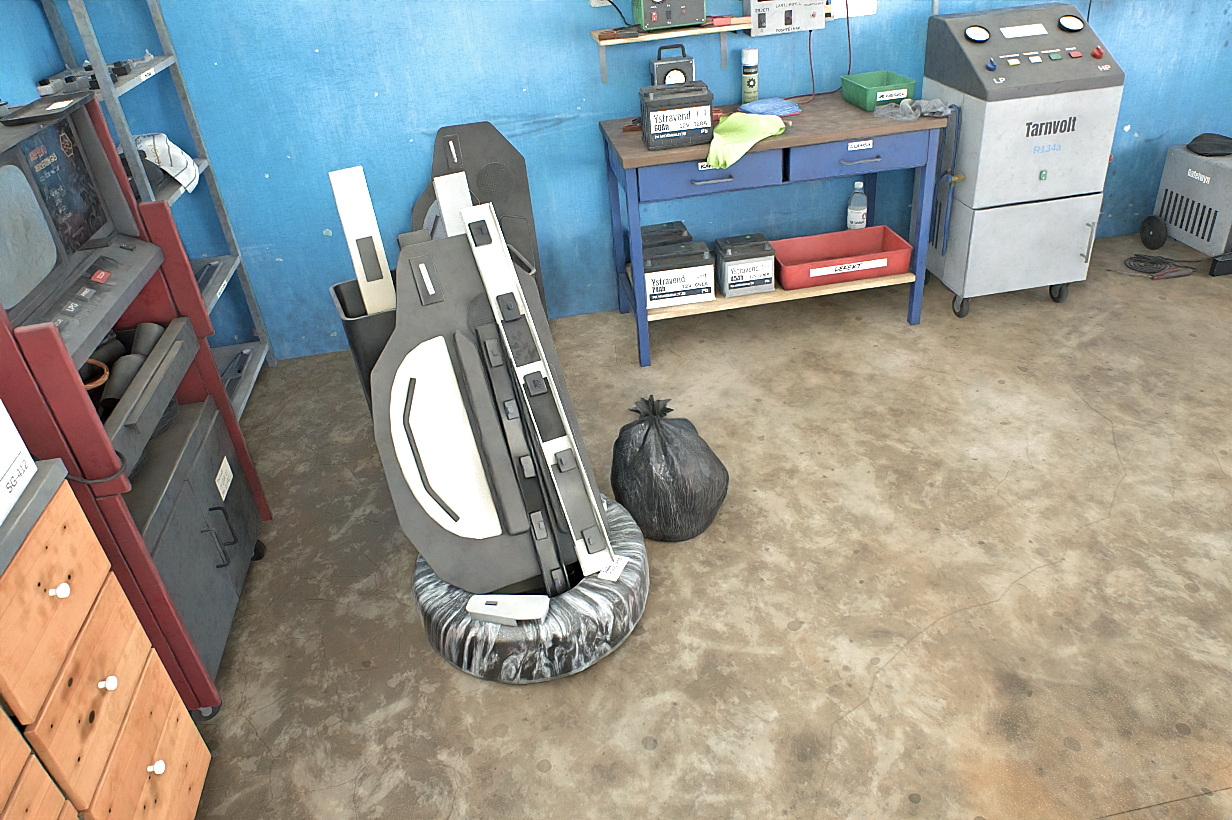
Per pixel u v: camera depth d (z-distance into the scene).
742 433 3.024
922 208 3.319
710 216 3.808
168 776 1.742
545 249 3.768
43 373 1.570
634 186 3.100
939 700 2.013
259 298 3.681
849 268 3.432
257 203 3.478
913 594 2.305
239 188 3.437
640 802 1.861
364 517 2.807
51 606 1.439
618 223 3.696
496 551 2.229
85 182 2.010
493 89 3.397
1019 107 3.095
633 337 3.715
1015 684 2.030
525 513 2.219
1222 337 3.284
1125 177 4.024
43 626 1.407
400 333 2.223
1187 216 3.782
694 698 2.083
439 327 2.253
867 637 2.194
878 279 3.466
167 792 1.726
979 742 1.908
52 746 1.377
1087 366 3.194
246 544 2.479
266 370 3.761
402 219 3.604
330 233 3.587
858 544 2.491
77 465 1.679
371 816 1.888
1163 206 3.914
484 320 2.283
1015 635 2.155
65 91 2.597
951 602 2.268
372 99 3.346
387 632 2.360
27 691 1.338
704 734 1.994
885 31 3.514
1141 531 2.427
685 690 2.105
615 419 3.174
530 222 3.609
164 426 2.292
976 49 3.161
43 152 1.840
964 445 2.848
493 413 2.223
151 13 3.027
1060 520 2.497
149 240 2.180
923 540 2.480
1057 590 2.269
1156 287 3.683
